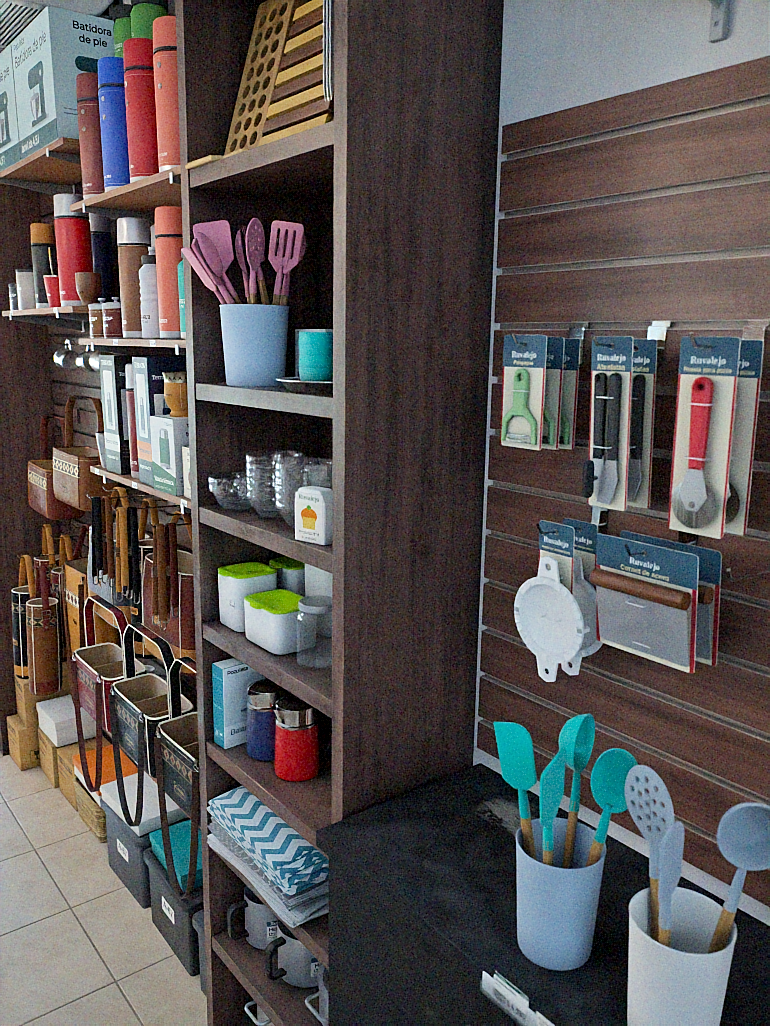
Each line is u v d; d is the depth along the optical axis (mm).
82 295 2536
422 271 1403
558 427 1295
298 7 1582
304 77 1462
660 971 955
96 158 2325
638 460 1223
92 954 2512
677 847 917
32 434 3542
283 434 1933
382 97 1296
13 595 3338
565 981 1104
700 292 1174
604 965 1134
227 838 1874
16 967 2456
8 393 3456
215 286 1632
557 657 1306
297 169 1497
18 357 3456
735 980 1111
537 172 1377
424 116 1352
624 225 1259
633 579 1173
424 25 1323
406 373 1418
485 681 1615
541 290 1398
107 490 2761
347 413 1356
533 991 1086
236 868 1886
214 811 1914
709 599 1153
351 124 1270
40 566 3196
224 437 1840
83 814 3160
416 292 1403
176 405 2058
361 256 1322
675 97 1171
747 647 1178
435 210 1398
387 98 1302
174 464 2042
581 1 1296
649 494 1228
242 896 2084
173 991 2374
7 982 2398
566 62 1331
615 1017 1046
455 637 1603
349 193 1288
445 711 1620
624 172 1248
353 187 1291
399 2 1287
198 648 1909
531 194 1392
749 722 1188
